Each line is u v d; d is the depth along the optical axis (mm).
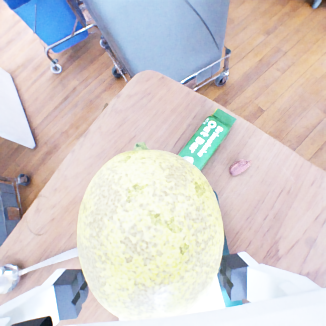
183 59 681
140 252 60
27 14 924
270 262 189
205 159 212
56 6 932
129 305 63
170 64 674
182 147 240
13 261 253
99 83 1166
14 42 1529
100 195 68
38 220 260
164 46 585
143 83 278
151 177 68
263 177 212
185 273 63
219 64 827
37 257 246
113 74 1097
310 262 181
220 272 94
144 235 60
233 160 224
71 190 259
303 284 59
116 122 270
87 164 263
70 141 1100
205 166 229
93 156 264
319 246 182
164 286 61
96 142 269
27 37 1506
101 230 63
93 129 276
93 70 1211
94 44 1283
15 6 995
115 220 62
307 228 189
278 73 936
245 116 917
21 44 1499
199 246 66
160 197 65
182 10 496
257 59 981
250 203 209
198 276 67
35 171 1108
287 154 212
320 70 893
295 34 972
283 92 906
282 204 201
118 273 61
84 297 84
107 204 65
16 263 251
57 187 265
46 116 1201
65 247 241
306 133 835
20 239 259
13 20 1619
